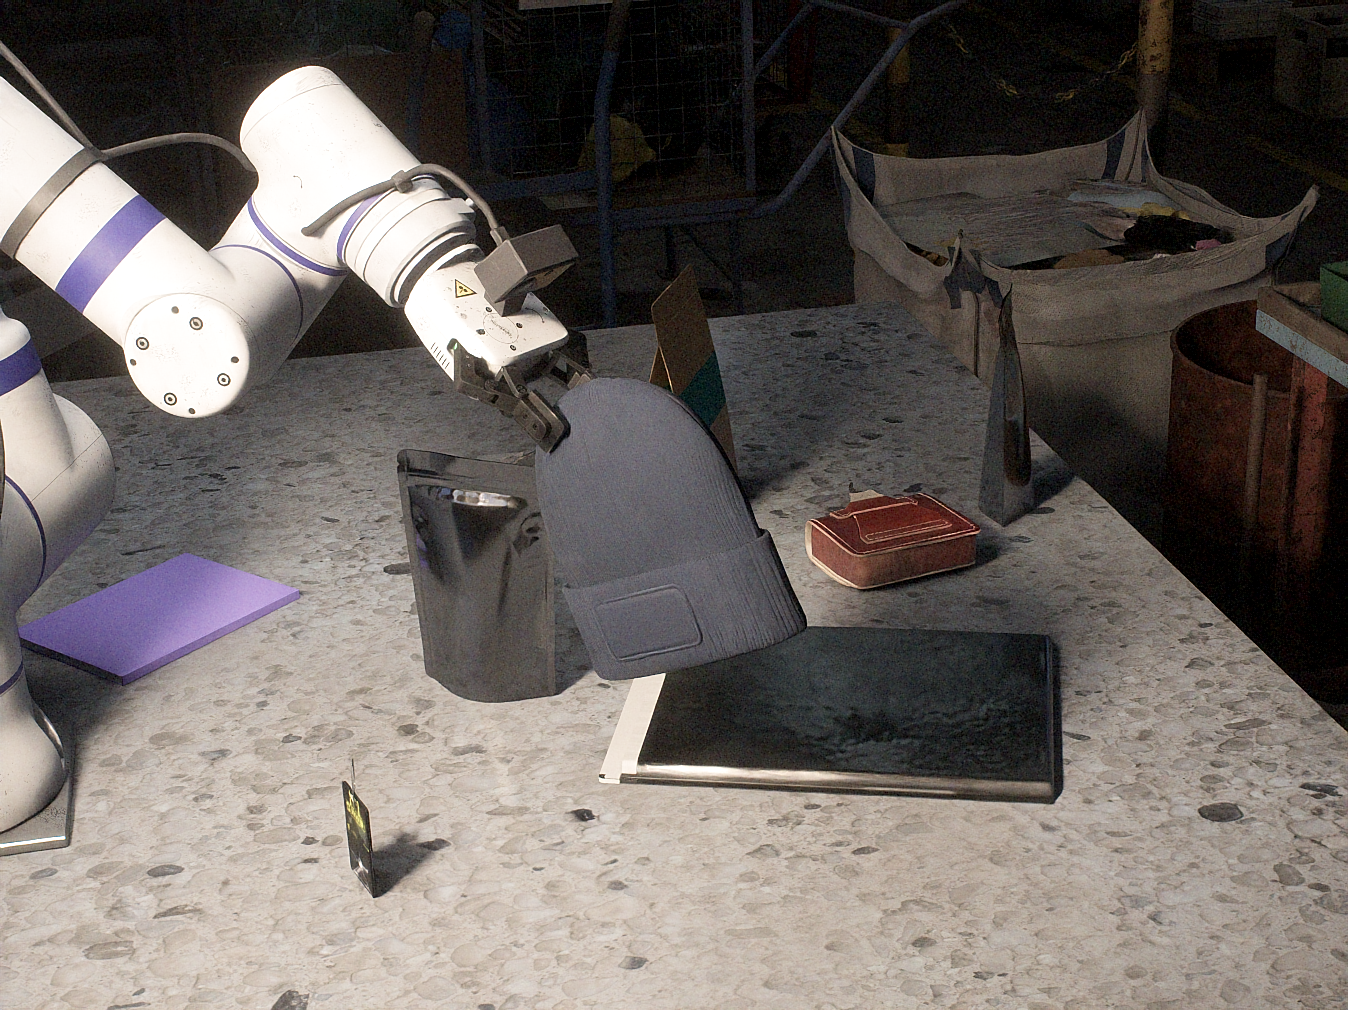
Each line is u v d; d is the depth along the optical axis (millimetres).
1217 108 7981
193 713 2017
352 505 2460
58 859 1792
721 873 1740
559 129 5271
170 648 2119
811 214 6852
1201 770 1863
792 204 6967
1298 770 1858
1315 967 1599
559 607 2199
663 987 1603
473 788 1875
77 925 1702
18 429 1886
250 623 2188
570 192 5342
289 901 1724
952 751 1879
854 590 2213
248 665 2103
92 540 2393
